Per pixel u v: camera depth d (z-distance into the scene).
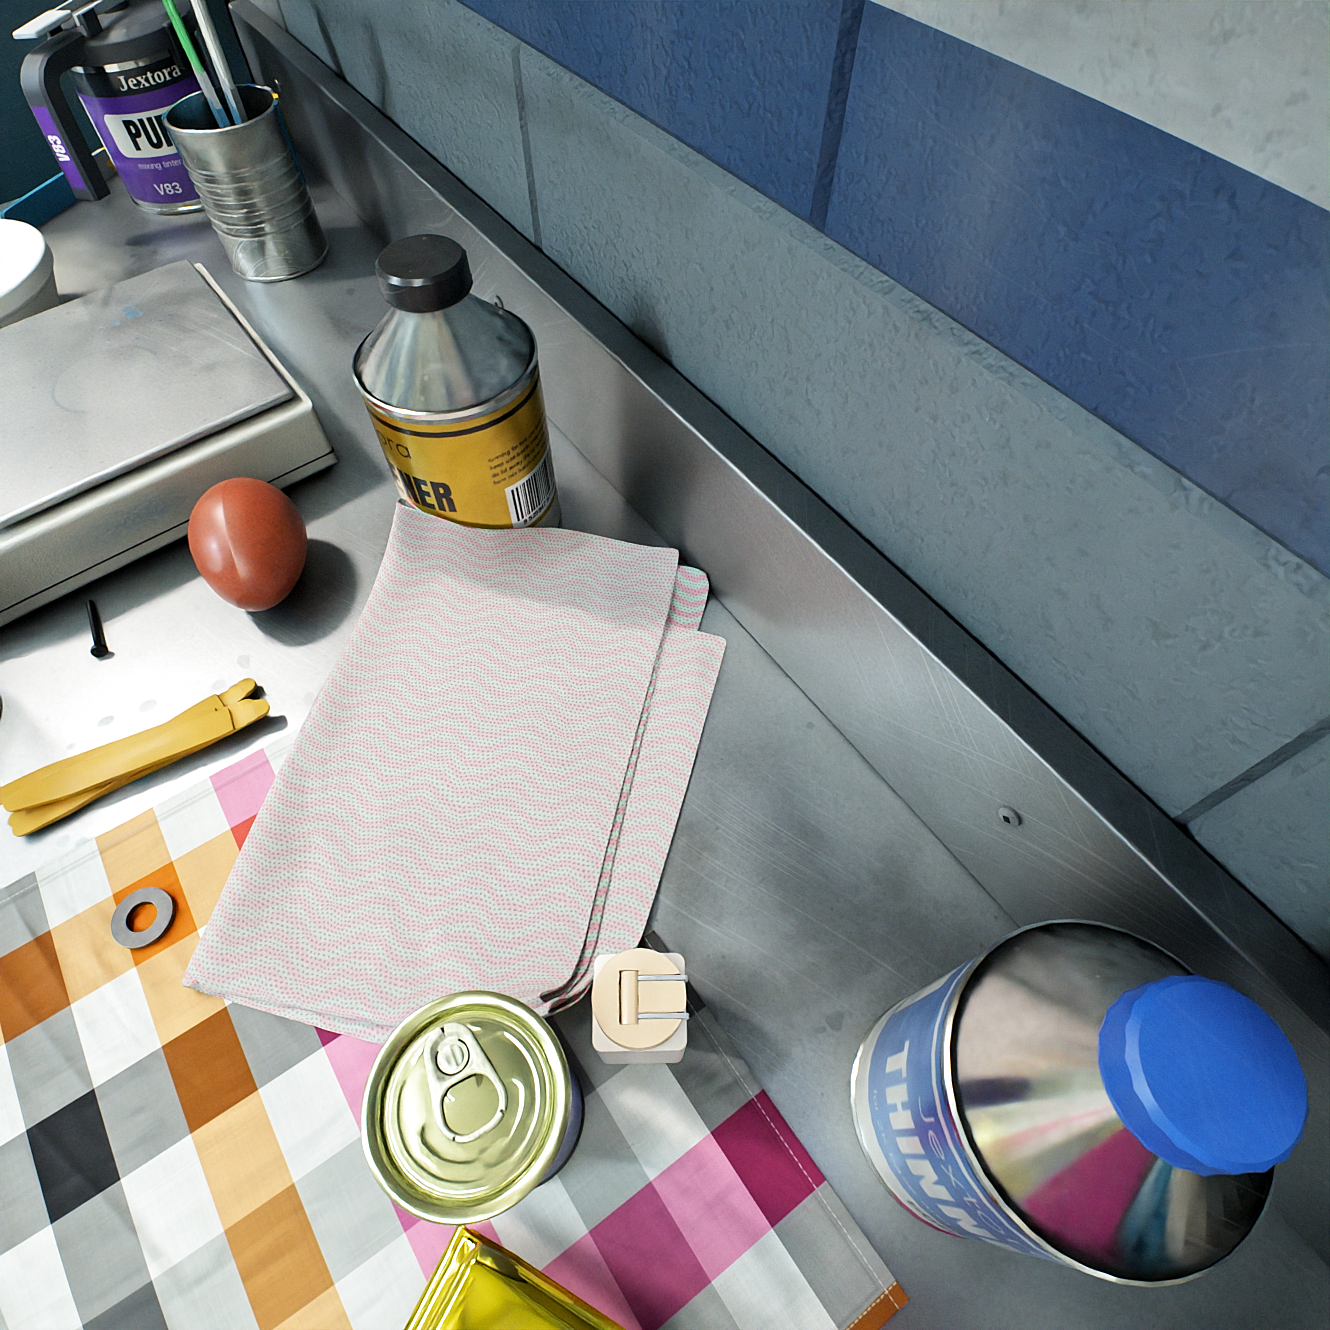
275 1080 0.302
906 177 0.224
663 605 0.426
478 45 0.391
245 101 0.558
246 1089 0.300
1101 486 0.223
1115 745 0.267
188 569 0.444
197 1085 0.301
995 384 0.236
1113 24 0.162
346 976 0.318
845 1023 0.316
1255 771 0.227
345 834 0.353
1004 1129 0.188
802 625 0.366
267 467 0.451
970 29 0.188
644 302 0.383
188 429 0.419
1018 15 0.177
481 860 0.347
